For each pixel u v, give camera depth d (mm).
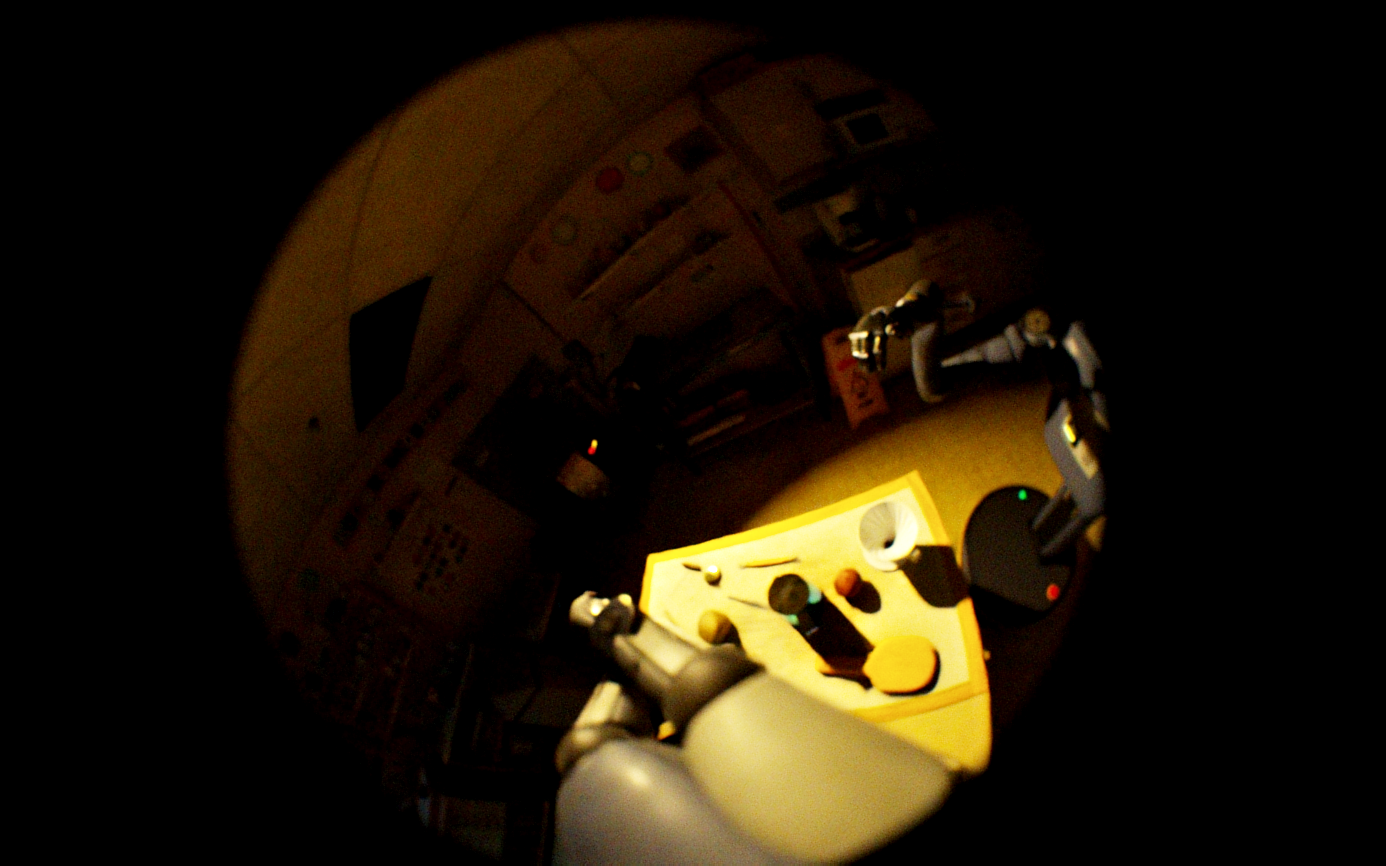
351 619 823
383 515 1339
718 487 1972
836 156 685
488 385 2563
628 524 2417
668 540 1971
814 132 611
